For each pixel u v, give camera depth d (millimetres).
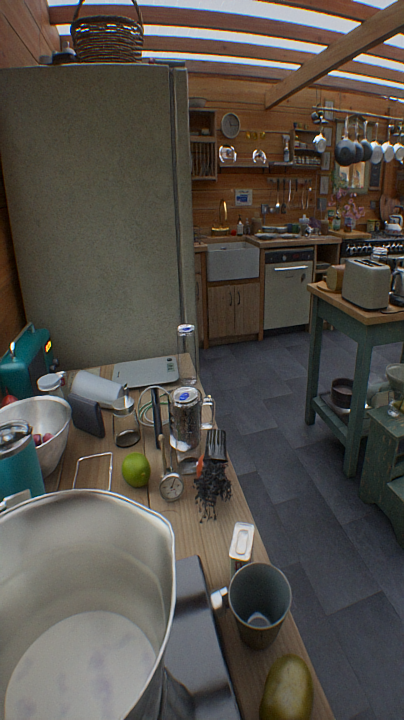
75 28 1061
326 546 1702
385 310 1817
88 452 831
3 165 978
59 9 1849
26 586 390
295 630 490
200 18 2123
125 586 422
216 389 3012
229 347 3773
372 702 1117
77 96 988
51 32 1925
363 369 1865
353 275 1846
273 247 3645
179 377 1154
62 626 416
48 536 403
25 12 1308
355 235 3790
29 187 1023
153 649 399
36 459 605
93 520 413
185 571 501
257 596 504
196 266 3405
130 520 398
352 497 1972
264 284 3735
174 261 1245
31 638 392
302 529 1793
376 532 1762
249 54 2677
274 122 3791
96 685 361
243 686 428
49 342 1078
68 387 1002
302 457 2268
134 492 725
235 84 3538
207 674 384
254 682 432
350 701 1127
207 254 3406
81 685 359
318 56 2594
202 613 448
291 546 1707
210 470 652
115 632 415
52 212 1068
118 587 427
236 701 364
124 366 1180
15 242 1057
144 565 397
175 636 421
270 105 3570
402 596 1458
